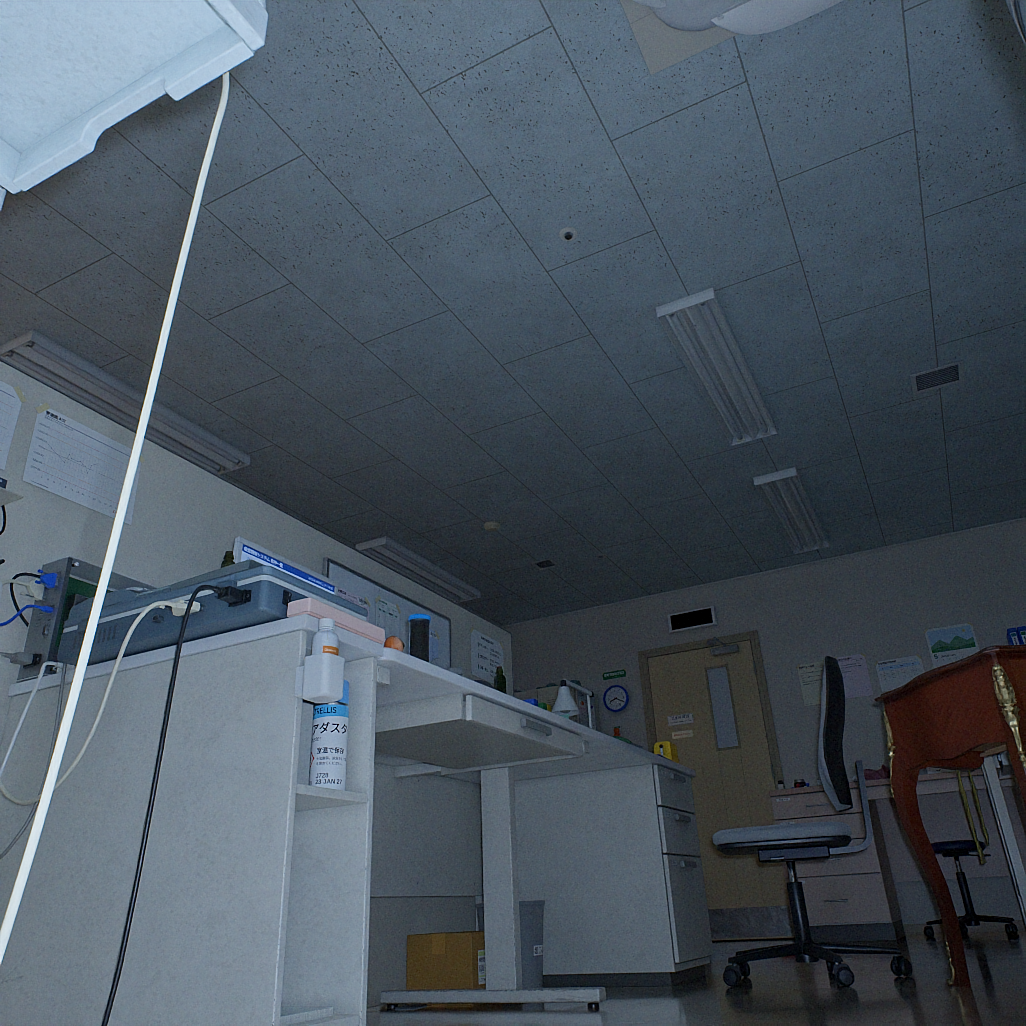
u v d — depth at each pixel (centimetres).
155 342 357.8
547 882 297.1
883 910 467.4
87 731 158.4
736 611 640.0
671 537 573.7
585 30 240.2
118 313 339.9
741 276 337.8
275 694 140.1
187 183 282.5
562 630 703.1
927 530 584.1
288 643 143.1
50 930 143.6
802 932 268.7
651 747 629.7
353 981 136.3
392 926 269.3
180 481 233.3
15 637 180.1
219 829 134.9
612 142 275.7
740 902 562.4
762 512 543.9
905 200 305.0
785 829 263.8
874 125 274.6
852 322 368.3
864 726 568.7
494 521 536.6
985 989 214.2
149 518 220.4
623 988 268.3
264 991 120.0
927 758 237.5
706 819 592.3
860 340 380.5
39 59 60.1
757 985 255.2
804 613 615.7
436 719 188.9
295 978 141.4
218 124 59.1
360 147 272.7
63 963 139.5
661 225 310.4
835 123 273.2
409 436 437.3
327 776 145.8
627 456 467.9
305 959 141.8
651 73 252.8
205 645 151.7
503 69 250.0
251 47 56.5
